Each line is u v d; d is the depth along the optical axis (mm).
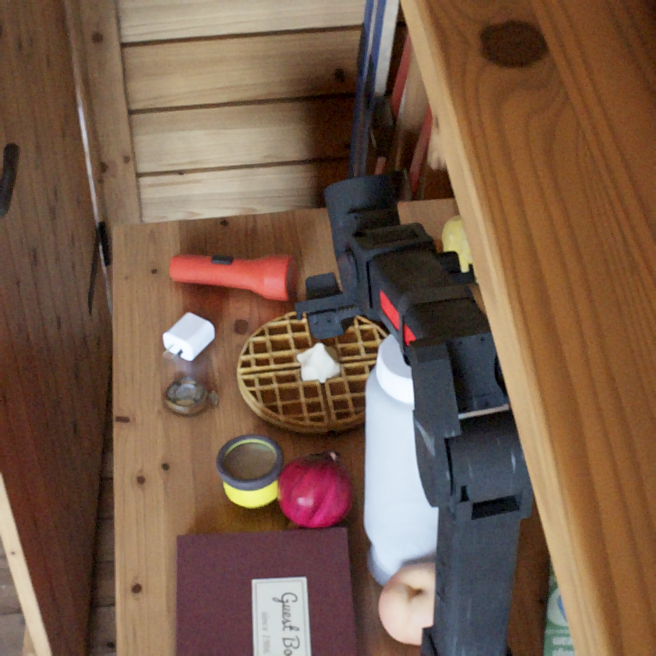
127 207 2635
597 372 282
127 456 1506
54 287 2176
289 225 1768
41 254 2072
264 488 1417
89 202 2577
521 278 302
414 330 1045
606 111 344
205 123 2539
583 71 356
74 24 2422
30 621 1950
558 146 334
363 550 1417
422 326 1031
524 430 288
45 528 2018
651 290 299
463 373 1003
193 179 2622
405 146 2118
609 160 330
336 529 1403
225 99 2508
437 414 981
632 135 337
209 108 2518
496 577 1072
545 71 356
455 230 1675
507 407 1548
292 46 2447
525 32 369
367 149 2330
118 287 1692
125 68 2440
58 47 2261
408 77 2046
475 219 324
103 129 2508
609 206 318
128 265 1720
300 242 1746
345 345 1595
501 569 1067
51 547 2058
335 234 1275
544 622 1352
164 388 1576
